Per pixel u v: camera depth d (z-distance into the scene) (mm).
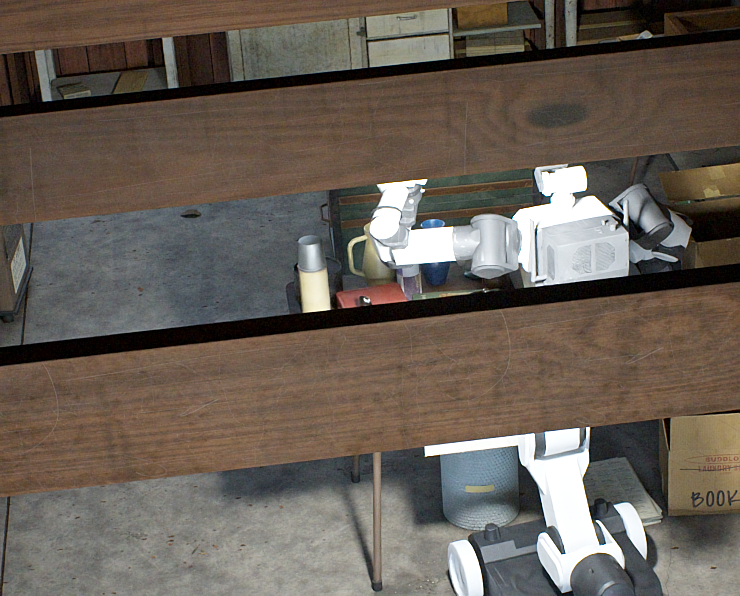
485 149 2391
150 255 8219
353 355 1803
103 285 8001
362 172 2386
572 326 1816
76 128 2316
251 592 6069
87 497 6607
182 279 8002
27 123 2306
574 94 2371
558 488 5647
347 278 6281
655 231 5187
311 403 1821
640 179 8566
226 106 2325
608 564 5472
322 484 6583
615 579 5410
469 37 9523
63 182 2346
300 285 5914
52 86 9372
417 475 6593
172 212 8584
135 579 6171
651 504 6269
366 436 1845
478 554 5869
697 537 6171
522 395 1844
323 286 5899
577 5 9784
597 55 2351
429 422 1846
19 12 2869
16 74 9511
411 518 6369
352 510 6433
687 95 2389
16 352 1785
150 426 1813
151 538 6367
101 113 2311
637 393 1858
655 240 5228
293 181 2381
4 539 6423
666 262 5770
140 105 2312
